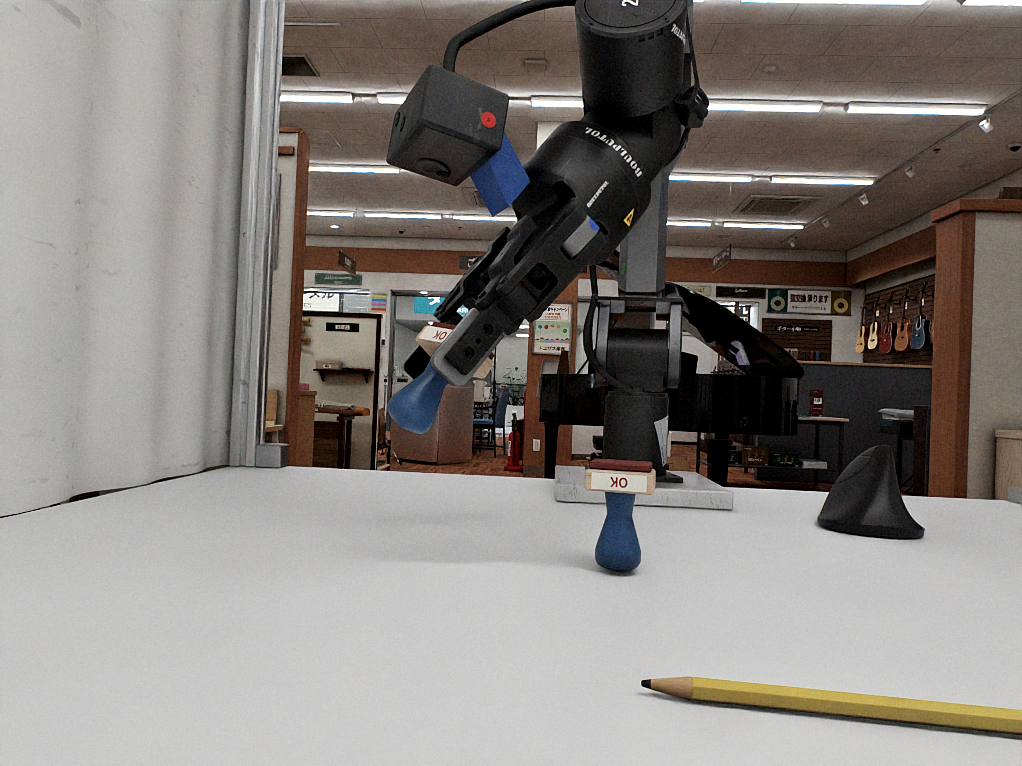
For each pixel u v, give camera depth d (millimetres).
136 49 605
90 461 577
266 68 793
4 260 463
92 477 580
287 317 3956
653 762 185
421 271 12891
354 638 267
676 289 3929
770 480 7364
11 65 464
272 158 810
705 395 3692
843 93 6246
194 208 708
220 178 770
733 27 5217
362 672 236
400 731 196
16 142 469
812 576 392
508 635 277
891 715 212
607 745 193
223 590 322
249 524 473
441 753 185
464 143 357
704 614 315
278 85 813
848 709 214
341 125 7502
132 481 614
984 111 6502
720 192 9364
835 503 556
